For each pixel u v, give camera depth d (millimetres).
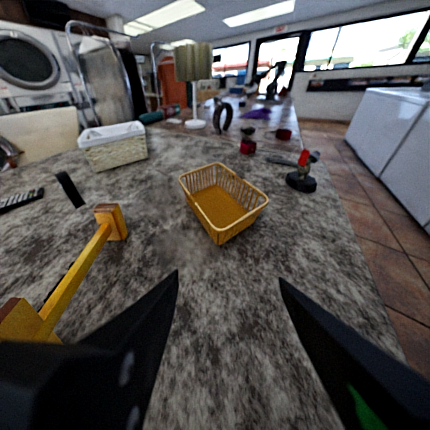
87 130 584
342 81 3030
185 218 336
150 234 306
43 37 1796
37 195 423
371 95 2040
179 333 184
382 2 2433
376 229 1116
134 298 216
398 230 1099
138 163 580
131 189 440
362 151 1934
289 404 140
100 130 605
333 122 3367
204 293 217
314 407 138
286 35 3313
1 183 513
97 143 492
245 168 502
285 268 238
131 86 1160
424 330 680
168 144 736
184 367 162
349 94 3057
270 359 163
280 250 263
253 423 134
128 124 651
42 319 153
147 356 56
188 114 1362
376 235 1076
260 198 376
